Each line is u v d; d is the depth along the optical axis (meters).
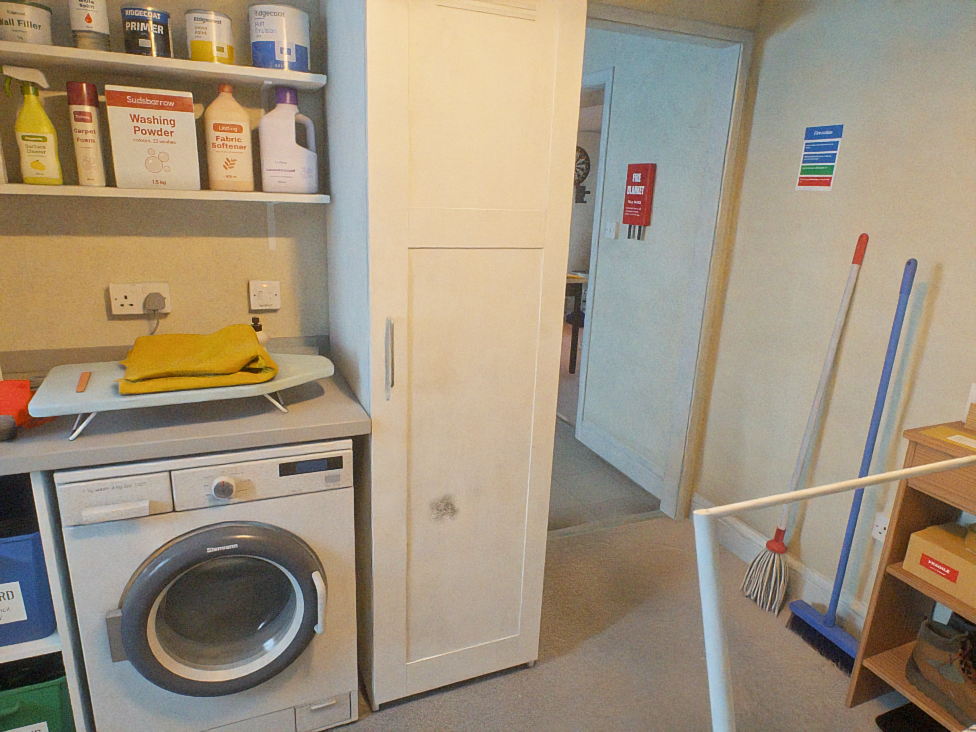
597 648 2.032
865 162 1.971
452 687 1.848
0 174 1.456
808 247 2.186
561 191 1.513
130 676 1.420
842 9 2.006
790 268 2.262
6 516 1.623
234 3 1.663
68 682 1.389
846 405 2.093
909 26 1.819
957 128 1.720
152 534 1.352
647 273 3.030
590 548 2.599
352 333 1.624
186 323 1.832
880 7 1.893
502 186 1.456
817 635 2.079
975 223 1.696
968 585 1.538
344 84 1.488
